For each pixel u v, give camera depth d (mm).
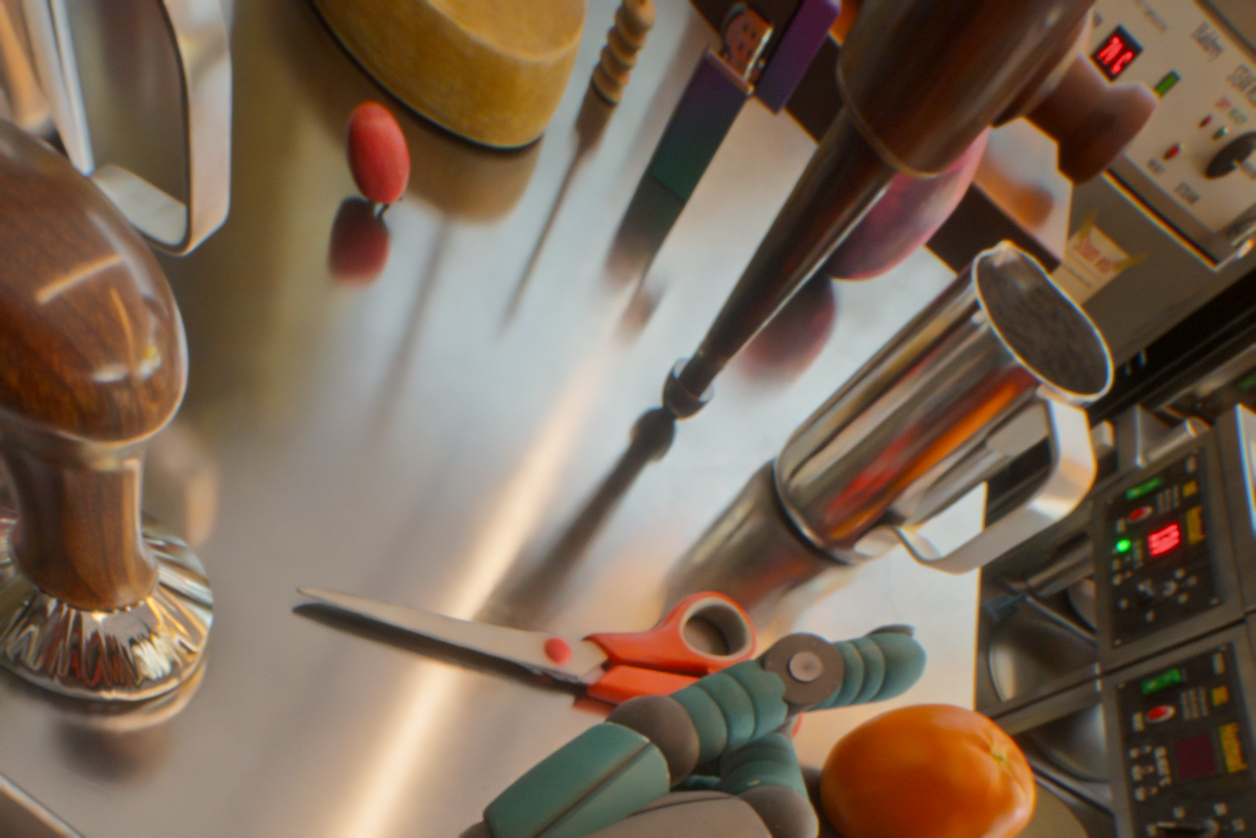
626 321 342
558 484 284
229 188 258
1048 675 1835
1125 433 1852
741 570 316
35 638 161
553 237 337
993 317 320
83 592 159
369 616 214
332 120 294
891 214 397
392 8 295
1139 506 1680
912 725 247
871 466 309
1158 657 1454
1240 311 1864
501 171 334
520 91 319
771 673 121
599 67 387
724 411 353
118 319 109
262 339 242
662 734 117
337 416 245
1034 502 270
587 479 293
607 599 273
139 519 154
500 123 325
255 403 232
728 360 305
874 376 305
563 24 328
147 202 194
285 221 265
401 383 265
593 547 280
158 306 114
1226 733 1291
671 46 438
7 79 176
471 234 311
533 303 316
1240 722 1285
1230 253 1794
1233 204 1743
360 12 299
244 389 232
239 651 198
